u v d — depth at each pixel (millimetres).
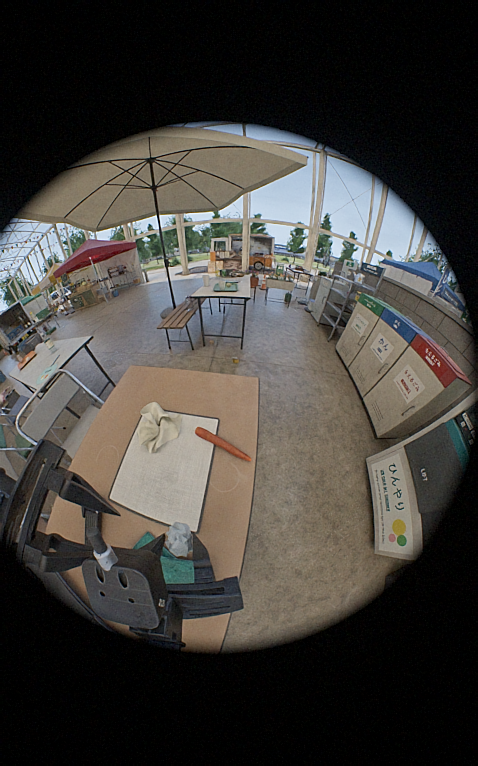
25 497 56
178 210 2023
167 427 390
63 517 215
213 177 1040
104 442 386
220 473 334
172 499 291
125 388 533
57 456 90
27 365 819
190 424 424
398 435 783
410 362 584
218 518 264
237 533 239
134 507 271
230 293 1276
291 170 522
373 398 992
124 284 6161
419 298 615
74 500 82
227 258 5857
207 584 72
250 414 440
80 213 906
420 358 490
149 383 543
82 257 3010
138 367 611
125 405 479
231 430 409
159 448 377
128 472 329
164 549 207
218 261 5897
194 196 1651
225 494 300
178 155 570
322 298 2062
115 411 463
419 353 495
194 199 1745
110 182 687
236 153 498
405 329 602
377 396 942
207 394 497
